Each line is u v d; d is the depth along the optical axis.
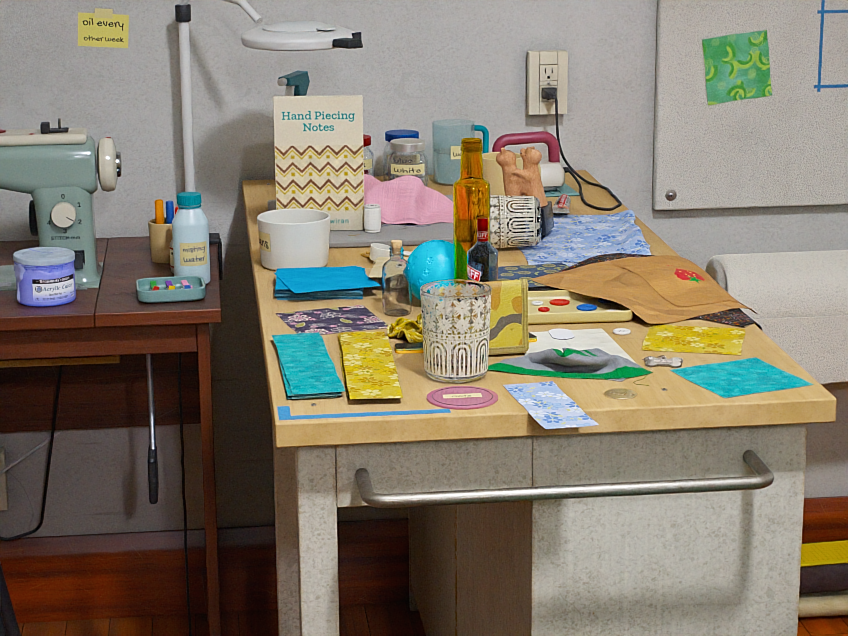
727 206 3.579
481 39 3.471
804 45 3.514
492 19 3.463
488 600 2.606
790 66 3.521
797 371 2.273
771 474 2.140
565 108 3.483
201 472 3.627
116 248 3.383
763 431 2.213
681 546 2.239
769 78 3.521
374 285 2.627
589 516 2.215
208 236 3.109
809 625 3.605
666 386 2.218
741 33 3.492
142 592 3.656
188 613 3.371
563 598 2.239
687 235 3.617
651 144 3.561
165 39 3.403
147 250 3.366
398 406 2.152
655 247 2.918
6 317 2.934
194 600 3.673
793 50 3.514
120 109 3.426
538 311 2.536
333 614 2.209
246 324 3.560
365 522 3.685
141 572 3.645
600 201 3.261
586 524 2.217
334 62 3.450
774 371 2.271
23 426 3.515
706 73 3.504
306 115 2.943
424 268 2.541
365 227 2.977
